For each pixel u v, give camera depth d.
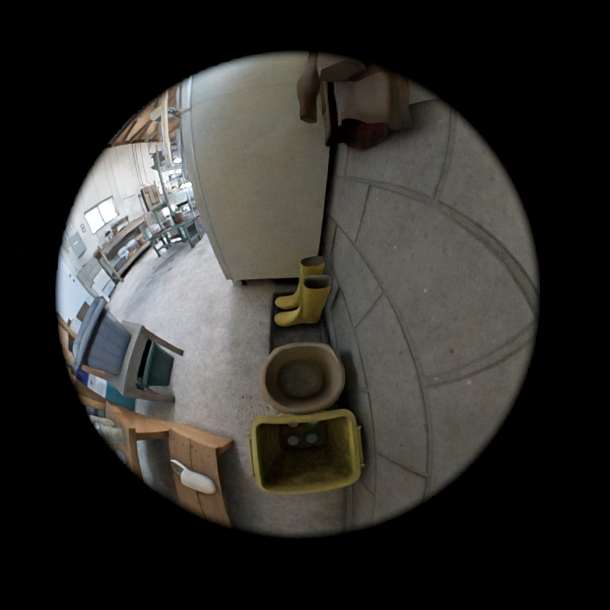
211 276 1.039
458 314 0.080
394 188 0.160
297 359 0.620
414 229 0.144
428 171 0.072
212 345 0.645
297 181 0.434
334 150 0.347
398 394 0.164
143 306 0.764
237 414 0.419
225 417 0.396
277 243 0.683
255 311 0.818
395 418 0.144
